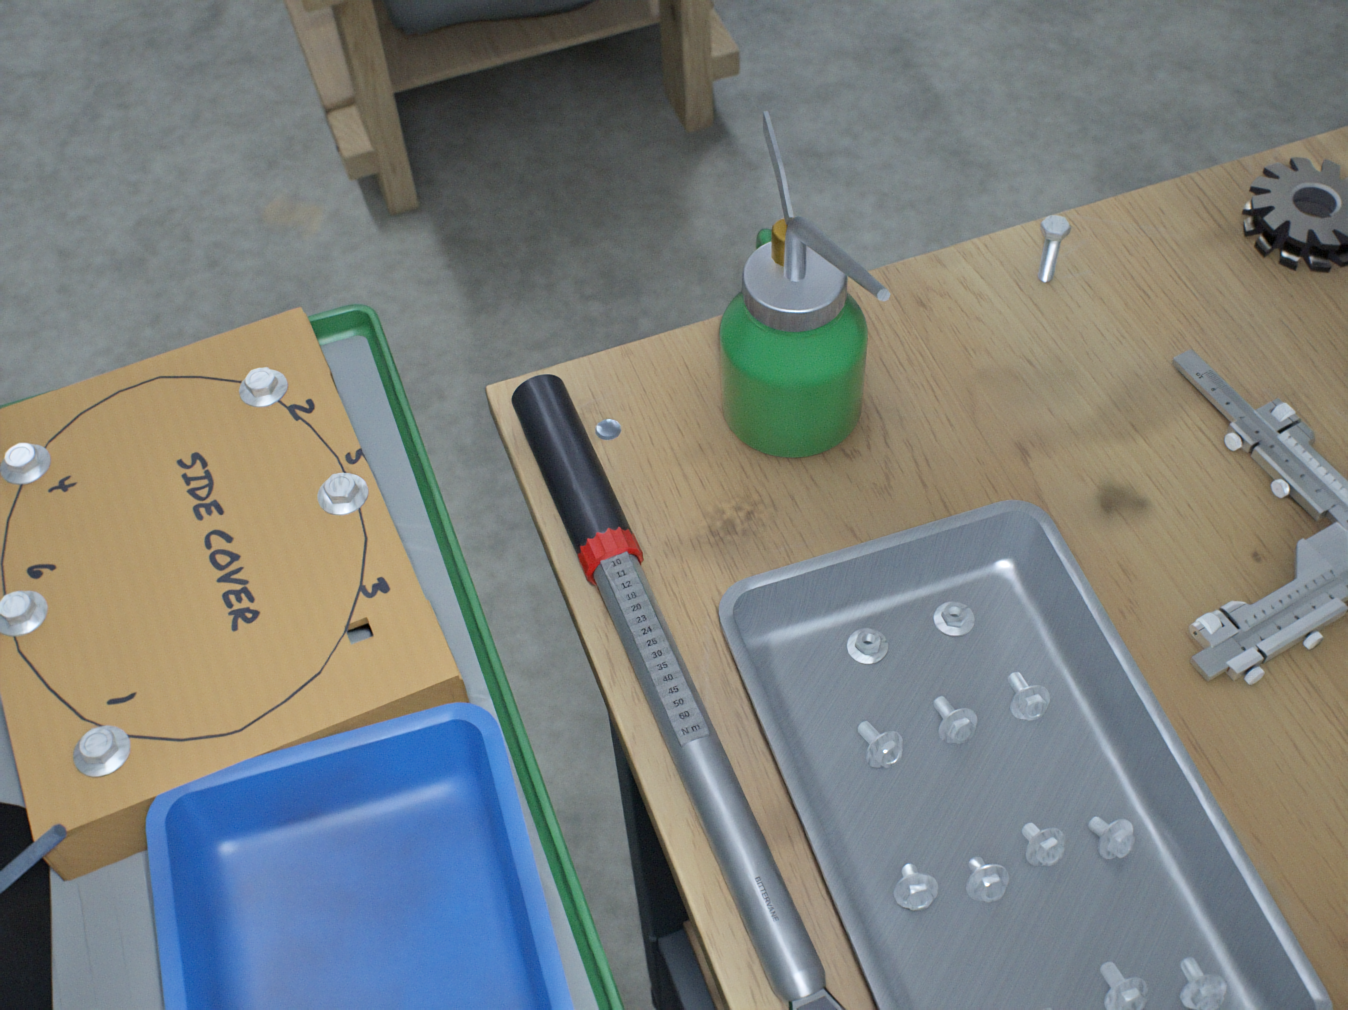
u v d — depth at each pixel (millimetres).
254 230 2014
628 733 680
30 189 2074
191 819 590
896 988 600
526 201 2027
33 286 1971
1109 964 597
